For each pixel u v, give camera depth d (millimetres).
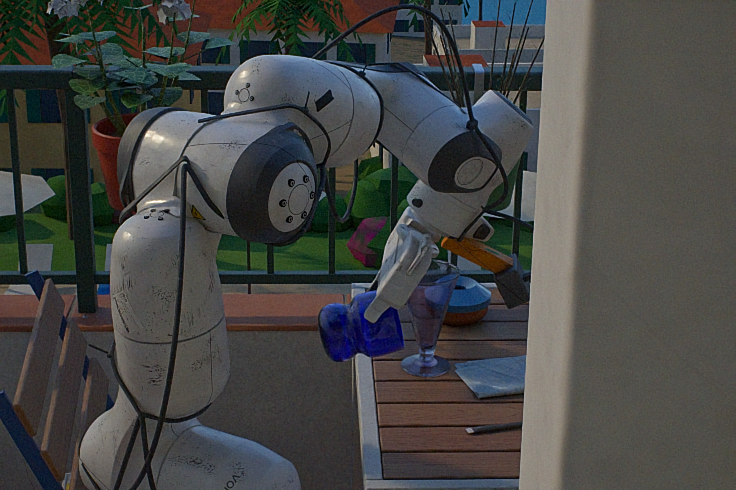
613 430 164
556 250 166
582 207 155
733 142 153
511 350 2281
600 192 154
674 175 154
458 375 2196
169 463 1480
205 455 1473
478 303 2347
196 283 1387
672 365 161
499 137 1758
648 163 153
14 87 2495
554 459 168
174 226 1381
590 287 158
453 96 2424
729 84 150
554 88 167
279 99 1440
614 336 160
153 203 1417
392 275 1779
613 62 149
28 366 2030
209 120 1421
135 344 1403
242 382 2653
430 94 1744
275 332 2620
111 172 2415
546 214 173
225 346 1449
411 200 1829
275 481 1454
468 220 1822
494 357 2257
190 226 1390
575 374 162
